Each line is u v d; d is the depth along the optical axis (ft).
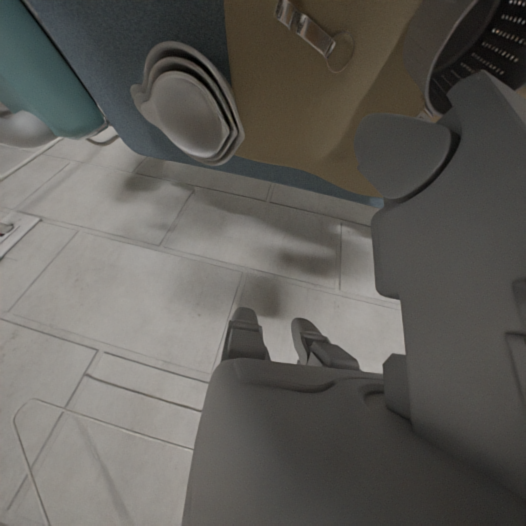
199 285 1.025
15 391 0.718
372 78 0.483
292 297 1.042
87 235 1.109
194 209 1.282
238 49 0.491
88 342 0.842
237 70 0.536
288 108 0.604
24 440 0.651
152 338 0.873
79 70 0.623
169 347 0.863
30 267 0.977
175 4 0.436
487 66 0.332
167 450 0.685
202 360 0.851
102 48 0.550
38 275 0.963
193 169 1.490
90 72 0.623
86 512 0.584
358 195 0.875
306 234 1.264
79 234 1.115
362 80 0.492
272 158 0.799
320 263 1.164
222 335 0.914
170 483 0.642
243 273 1.092
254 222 1.273
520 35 0.286
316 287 1.092
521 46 0.282
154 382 0.789
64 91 0.651
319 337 0.411
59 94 0.642
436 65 0.428
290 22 0.400
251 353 0.250
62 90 0.645
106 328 0.873
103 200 1.253
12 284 0.924
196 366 0.836
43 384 0.740
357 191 0.852
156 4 0.441
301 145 0.714
